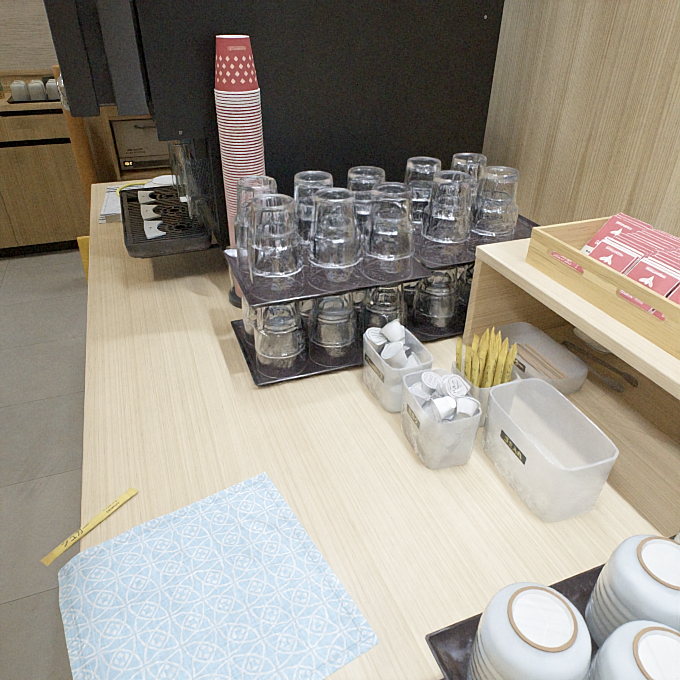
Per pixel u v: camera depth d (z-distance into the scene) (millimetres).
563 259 799
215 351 950
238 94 875
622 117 1038
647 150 1001
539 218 1308
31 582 1478
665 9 919
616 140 1060
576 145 1158
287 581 579
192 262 1259
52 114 2921
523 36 1245
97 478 699
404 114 1115
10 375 2267
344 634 532
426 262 921
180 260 1268
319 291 829
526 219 1084
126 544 615
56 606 1421
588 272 713
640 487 699
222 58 854
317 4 952
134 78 910
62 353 2409
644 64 974
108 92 950
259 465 722
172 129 972
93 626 535
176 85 938
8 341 2485
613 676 340
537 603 369
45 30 3081
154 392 850
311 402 835
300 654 515
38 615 1400
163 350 950
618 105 1041
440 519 652
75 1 863
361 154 1126
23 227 3156
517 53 1274
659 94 958
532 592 375
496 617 364
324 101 1043
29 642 1341
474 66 1116
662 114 960
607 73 1051
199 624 538
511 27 1276
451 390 699
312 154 1088
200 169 1211
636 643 344
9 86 3132
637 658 336
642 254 710
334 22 977
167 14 881
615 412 824
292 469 717
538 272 799
